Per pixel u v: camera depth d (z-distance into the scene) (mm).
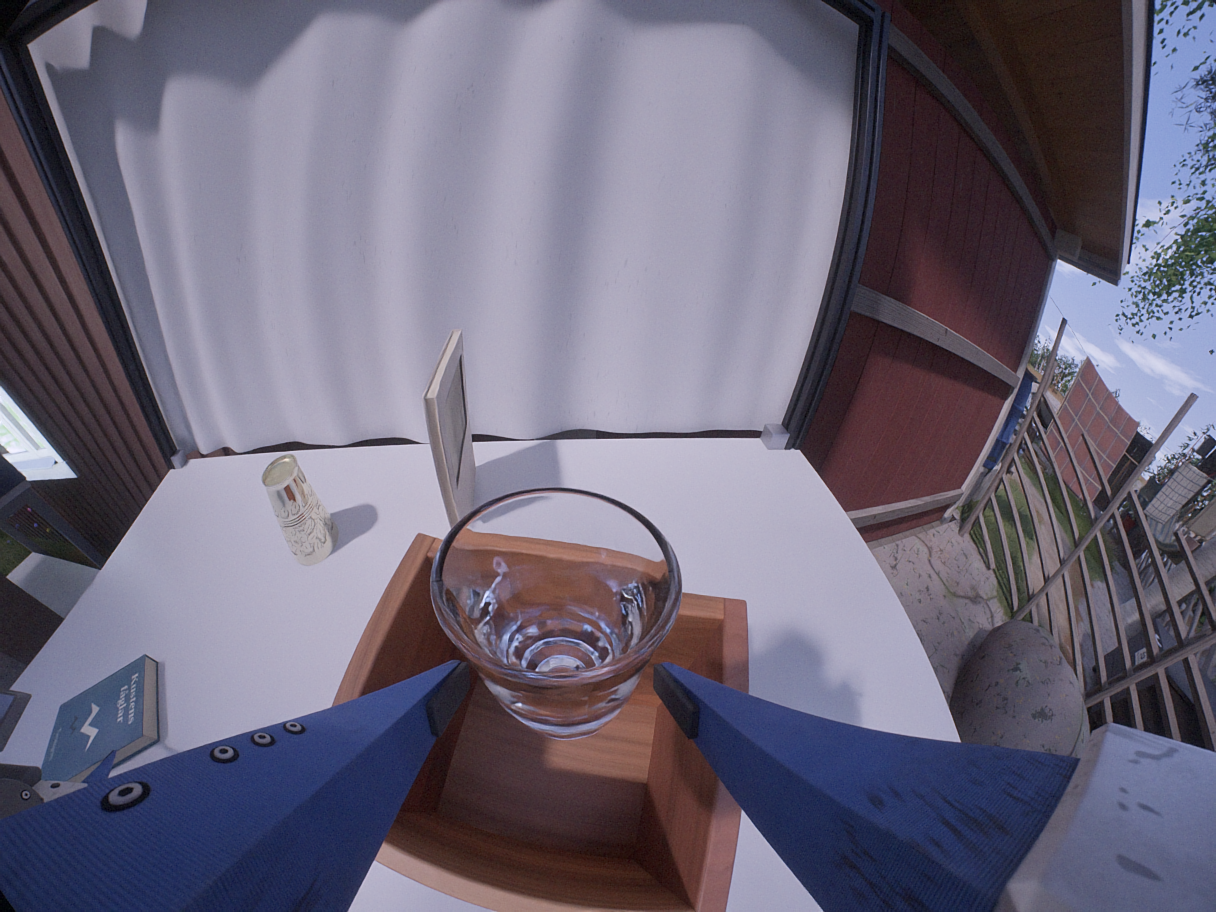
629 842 192
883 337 810
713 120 345
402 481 515
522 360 542
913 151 436
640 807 223
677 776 174
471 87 257
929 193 516
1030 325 860
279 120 161
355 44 130
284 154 207
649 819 188
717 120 345
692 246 482
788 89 300
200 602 233
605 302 534
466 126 303
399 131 273
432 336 488
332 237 342
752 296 557
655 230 463
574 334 556
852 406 947
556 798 223
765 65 266
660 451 646
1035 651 533
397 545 426
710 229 465
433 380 322
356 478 502
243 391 428
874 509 1318
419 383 523
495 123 315
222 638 220
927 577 1375
